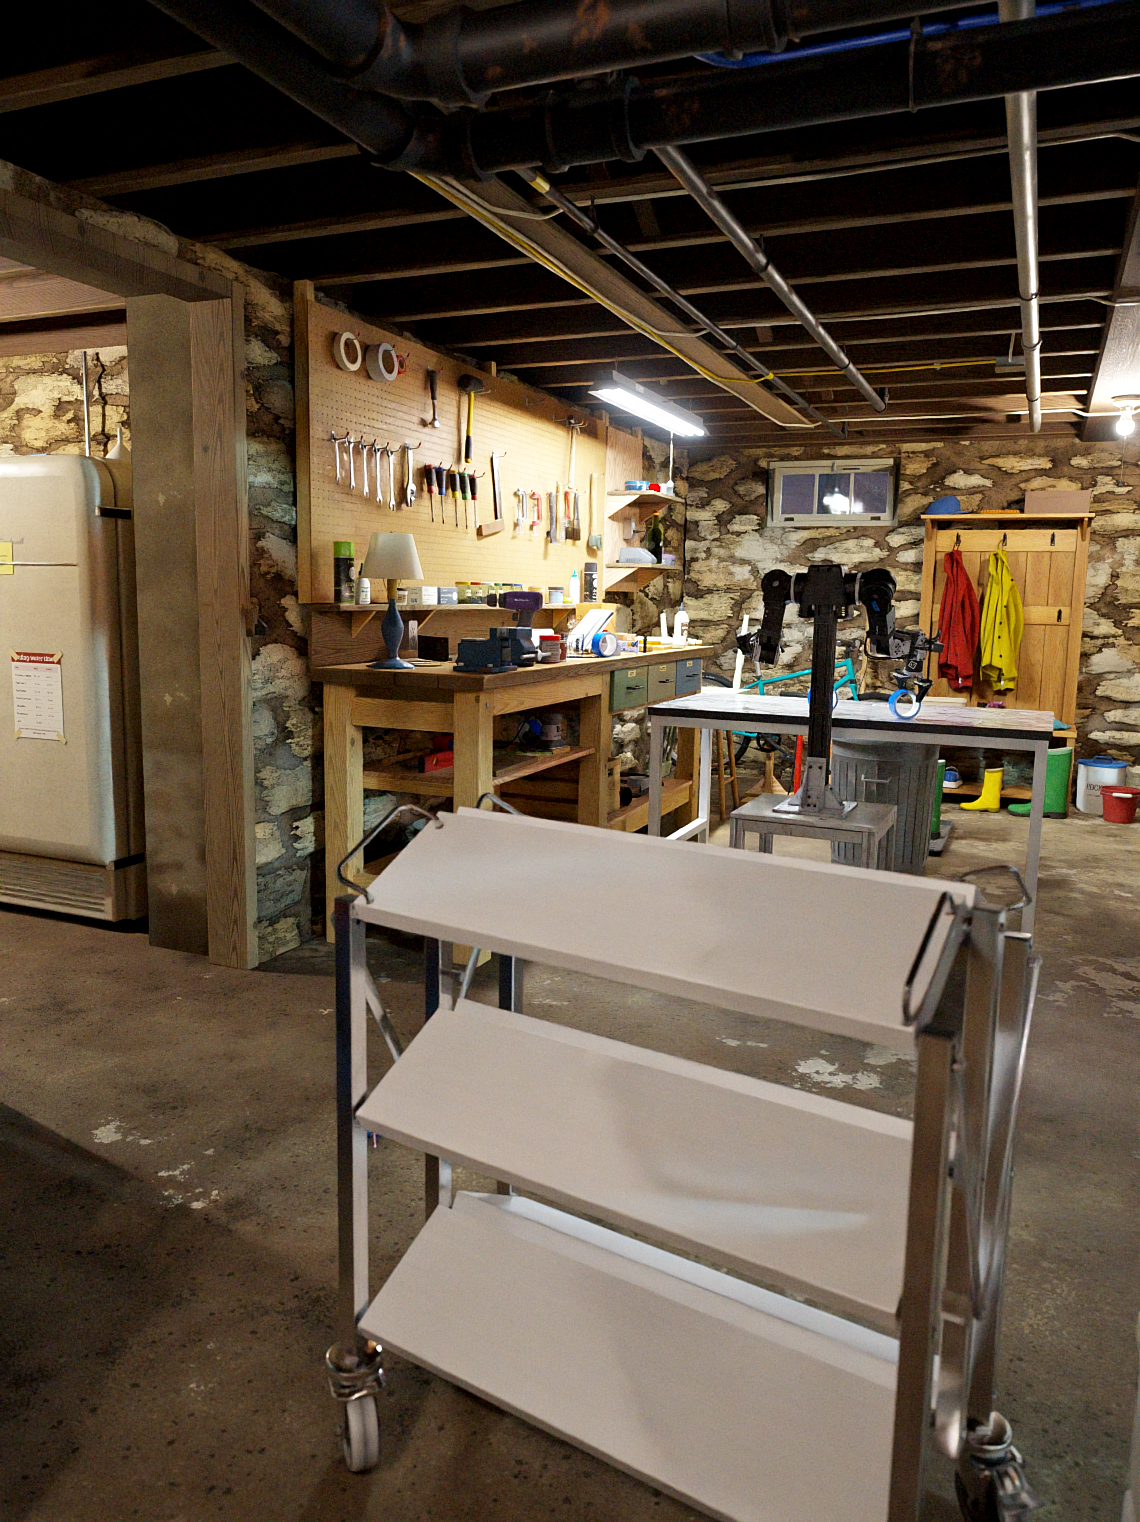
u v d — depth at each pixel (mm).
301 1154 2225
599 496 5453
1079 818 5859
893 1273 1047
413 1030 2864
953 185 2573
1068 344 4013
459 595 4216
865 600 3328
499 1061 1397
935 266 3021
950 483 6340
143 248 2716
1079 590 6066
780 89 1603
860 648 6662
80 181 2554
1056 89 2118
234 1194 2073
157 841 3435
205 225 2933
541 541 4865
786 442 6494
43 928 3658
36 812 3624
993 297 3348
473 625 4344
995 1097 1285
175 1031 2829
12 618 3558
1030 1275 1868
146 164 2475
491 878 1317
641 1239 1952
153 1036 2795
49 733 3554
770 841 3747
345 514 3494
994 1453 1317
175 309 3158
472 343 4054
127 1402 1540
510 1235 1479
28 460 3462
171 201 2961
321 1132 2316
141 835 3655
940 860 4851
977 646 6335
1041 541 6126
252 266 3273
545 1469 1435
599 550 5422
